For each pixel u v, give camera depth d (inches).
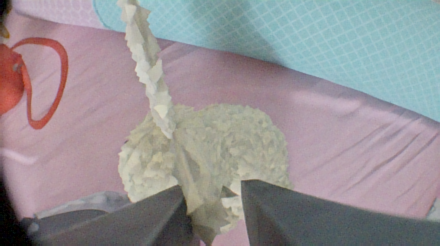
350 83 10.42
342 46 8.98
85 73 12.56
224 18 9.44
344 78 10.16
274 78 12.72
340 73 9.92
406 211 10.06
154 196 2.22
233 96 12.27
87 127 11.00
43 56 13.03
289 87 12.41
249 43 10.11
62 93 11.85
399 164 11.05
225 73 12.77
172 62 12.95
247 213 2.85
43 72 12.50
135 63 12.91
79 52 13.15
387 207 10.18
